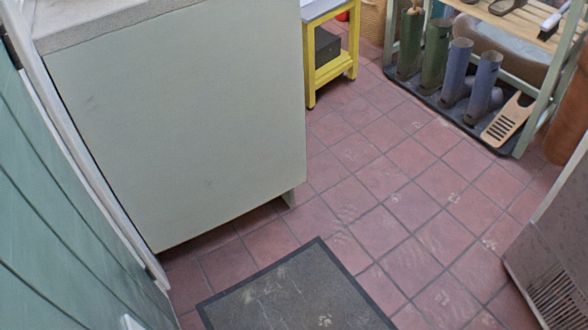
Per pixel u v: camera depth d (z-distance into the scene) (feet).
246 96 2.773
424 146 4.237
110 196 2.376
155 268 2.820
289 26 2.695
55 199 1.391
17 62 1.553
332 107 5.162
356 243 3.289
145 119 2.428
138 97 2.335
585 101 3.001
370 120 4.810
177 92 2.463
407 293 2.712
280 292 2.939
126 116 2.348
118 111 2.305
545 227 2.161
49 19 2.057
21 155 1.222
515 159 3.704
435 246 3.059
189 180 2.866
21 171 1.155
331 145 4.542
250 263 3.268
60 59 1.990
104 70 2.149
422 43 6.025
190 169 2.818
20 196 1.048
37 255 0.954
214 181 3.010
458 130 4.333
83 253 1.403
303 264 3.167
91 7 2.124
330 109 5.128
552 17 3.194
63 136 1.919
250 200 3.373
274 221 3.684
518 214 3.087
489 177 3.598
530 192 3.264
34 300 0.782
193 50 2.392
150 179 2.667
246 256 3.344
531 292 2.228
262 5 2.507
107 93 2.218
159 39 2.246
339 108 5.115
